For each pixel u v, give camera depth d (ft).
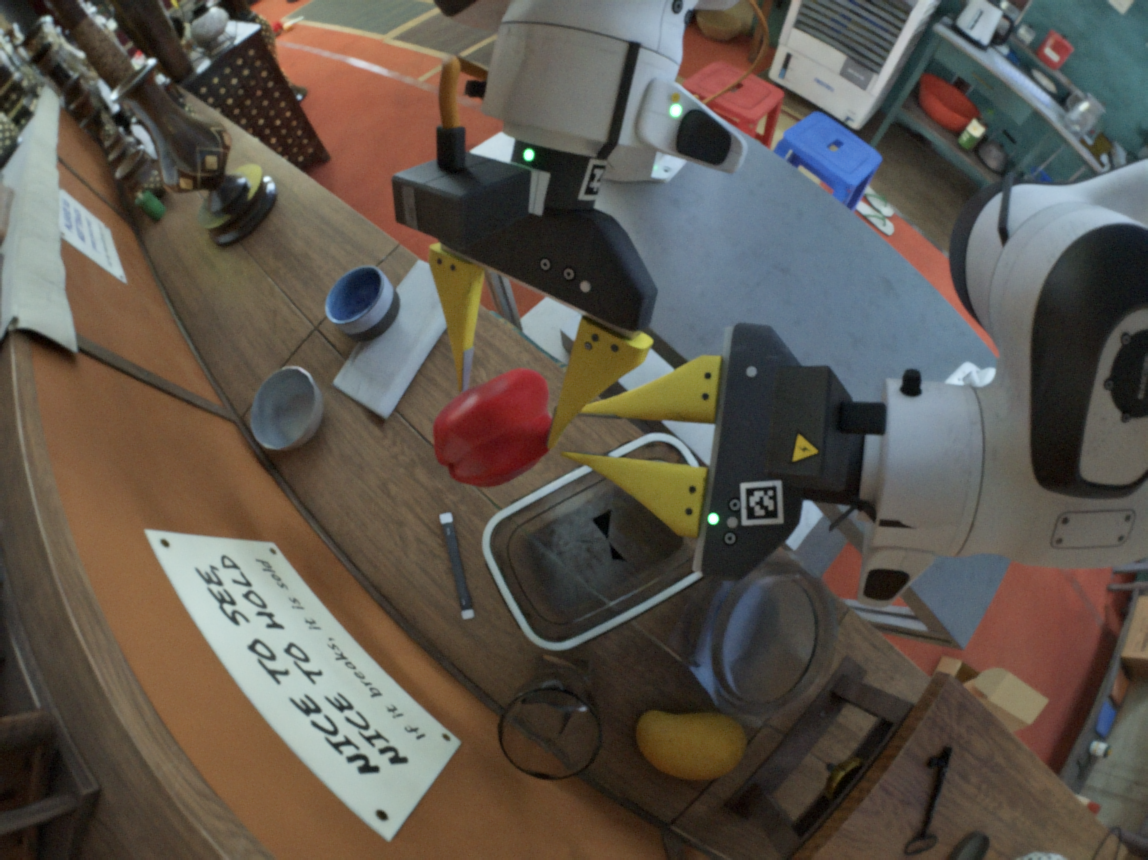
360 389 1.619
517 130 0.572
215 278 1.769
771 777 1.303
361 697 0.869
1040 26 2.386
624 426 1.601
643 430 3.810
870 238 2.012
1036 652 3.718
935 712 0.837
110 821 0.264
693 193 2.035
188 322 1.712
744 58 5.891
